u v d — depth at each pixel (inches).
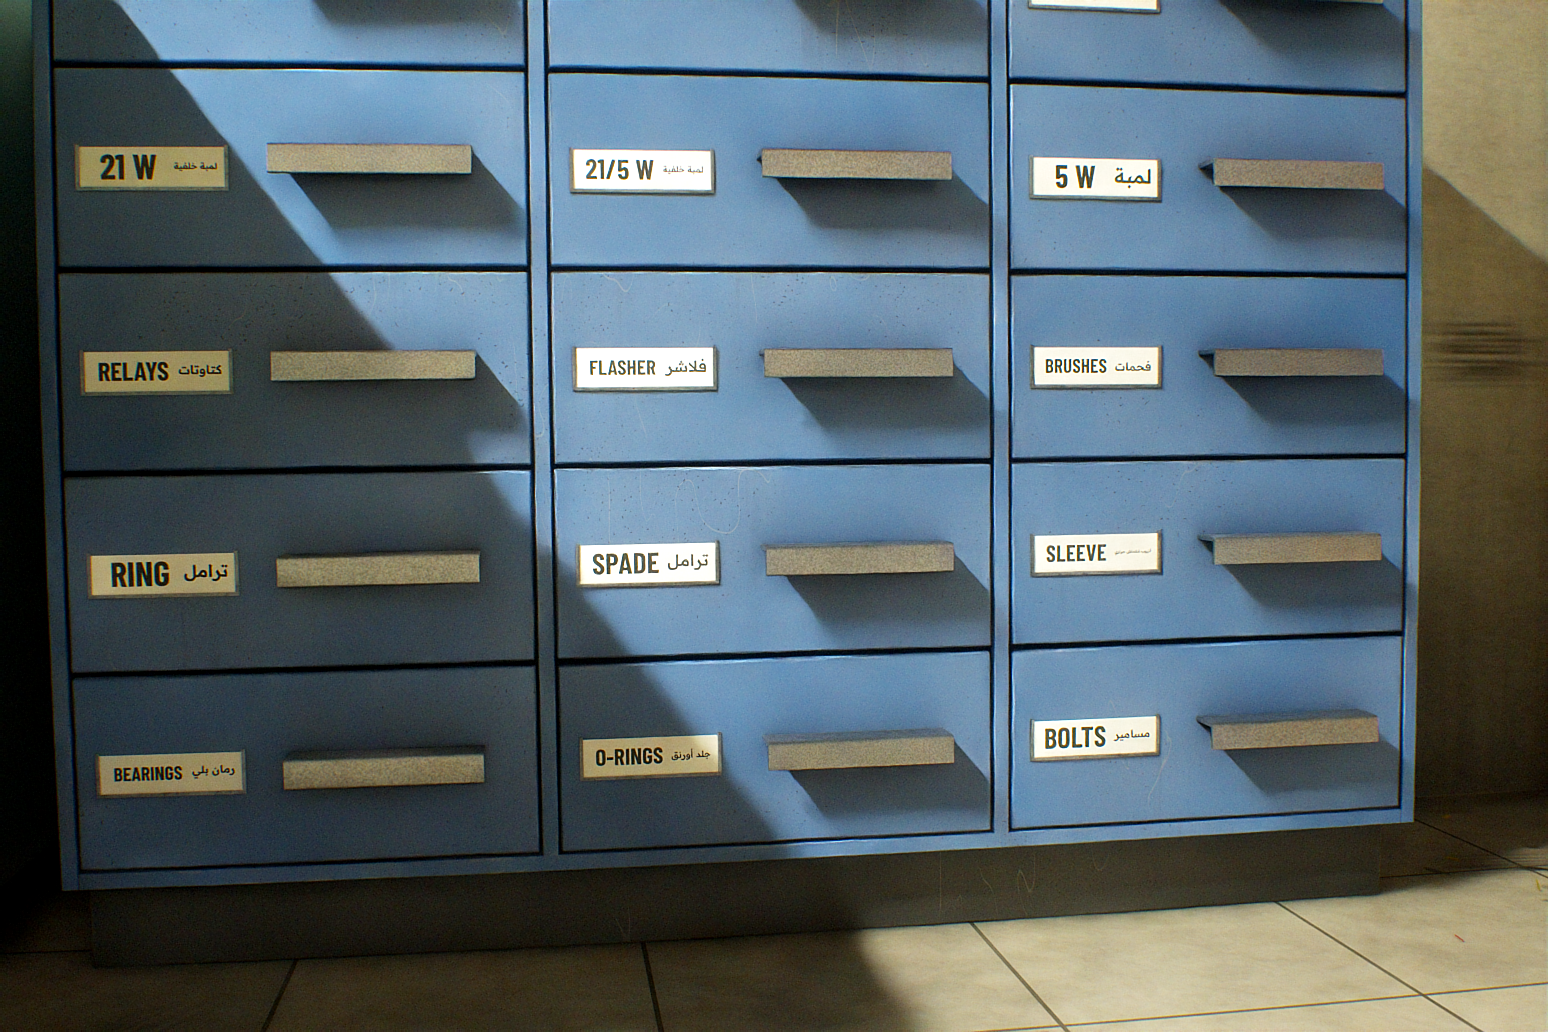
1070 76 51.76
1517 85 70.47
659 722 50.94
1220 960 50.18
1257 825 54.32
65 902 57.48
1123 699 53.30
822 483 51.29
